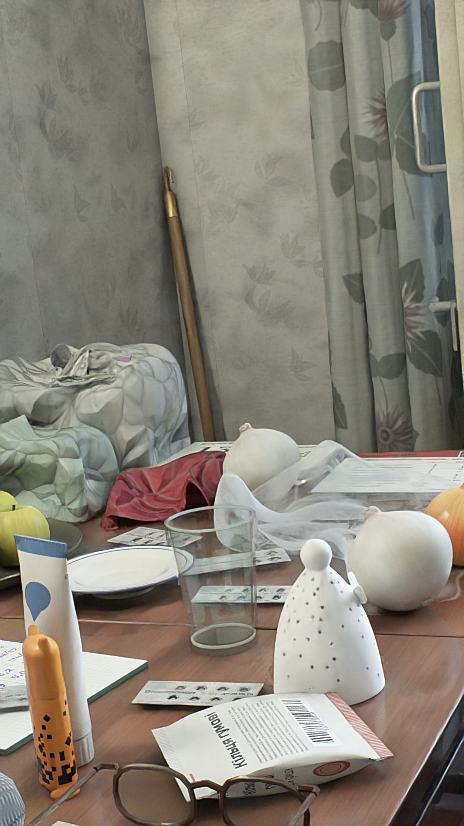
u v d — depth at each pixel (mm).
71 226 2055
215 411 2413
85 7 2113
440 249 2066
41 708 823
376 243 2040
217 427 2418
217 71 2274
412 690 939
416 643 1026
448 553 1078
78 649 865
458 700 915
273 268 2311
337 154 2050
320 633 990
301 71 2217
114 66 2197
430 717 892
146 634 1112
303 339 2317
